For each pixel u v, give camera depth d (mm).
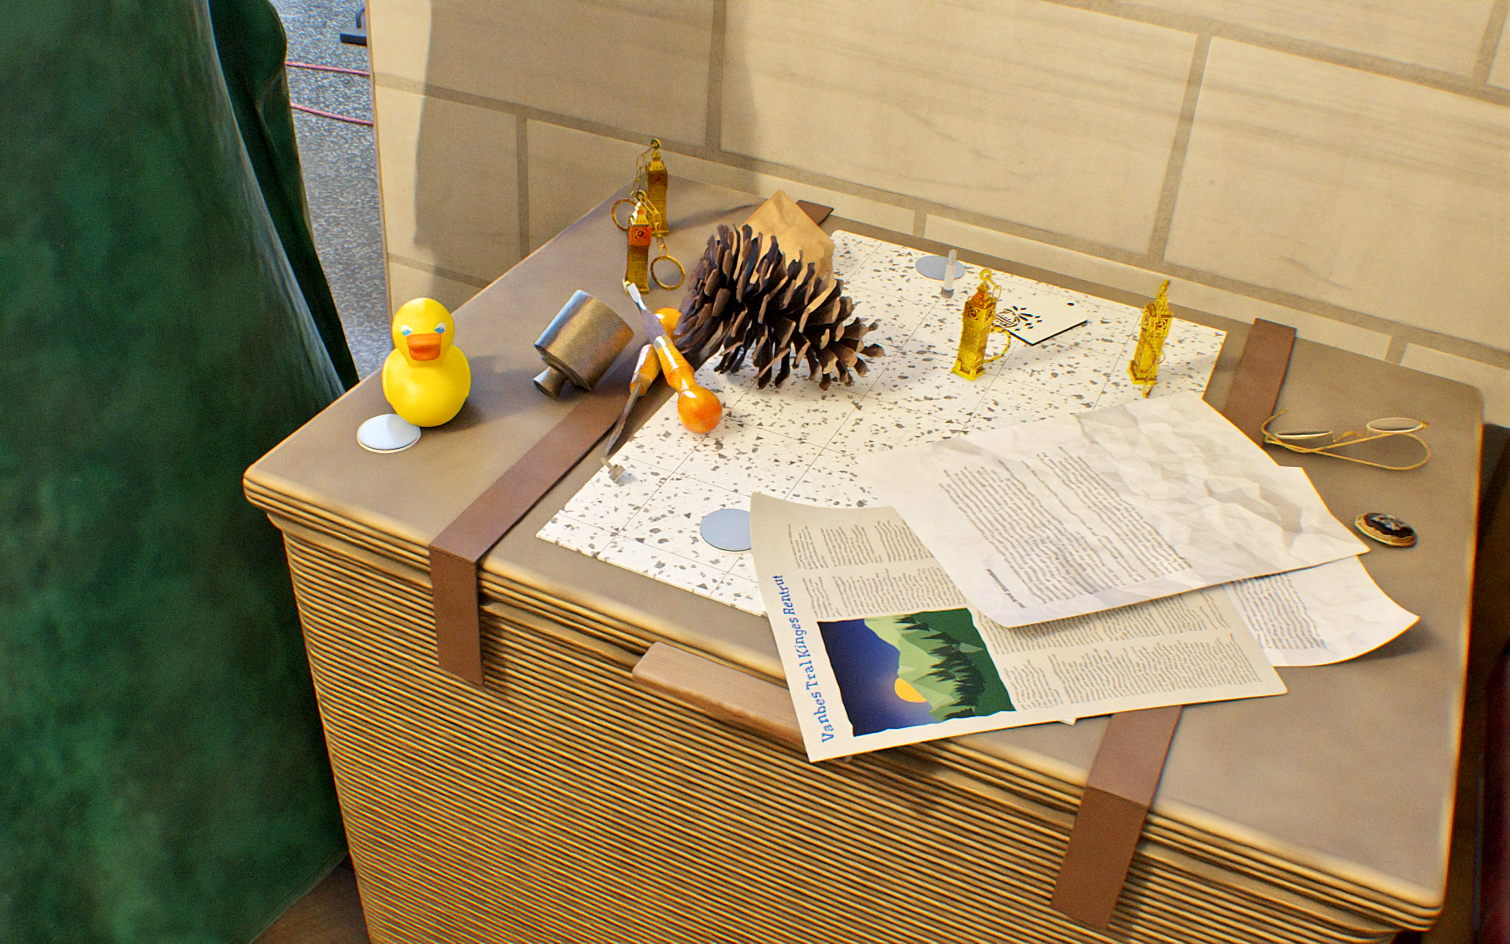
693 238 1310
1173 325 1216
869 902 943
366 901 1260
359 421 1051
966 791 837
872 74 1350
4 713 1113
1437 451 1080
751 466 1022
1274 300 1285
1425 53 1119
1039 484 1016
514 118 1561
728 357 1120
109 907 1216
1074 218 1332
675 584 915
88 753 1167
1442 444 1088
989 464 1034
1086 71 1257
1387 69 1140
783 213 1227
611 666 933
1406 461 1067
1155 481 1024
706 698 849
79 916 1203
